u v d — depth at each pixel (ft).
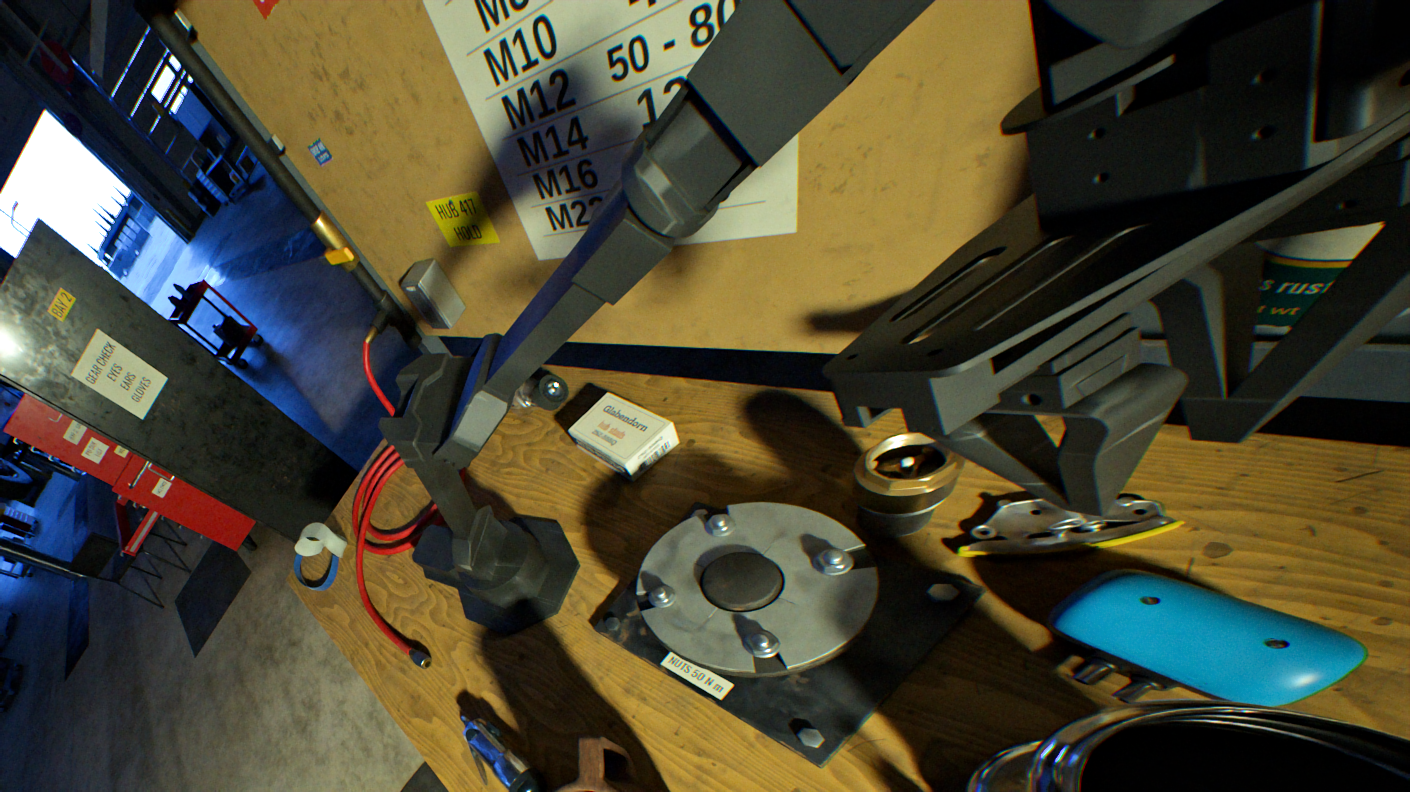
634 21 1.109
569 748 1.927
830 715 1.420
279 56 1.901
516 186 1.737
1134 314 0.851
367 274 2.861
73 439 7.916
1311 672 0.896
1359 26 0.277
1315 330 0.432
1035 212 0.467
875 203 1.131
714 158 0.536
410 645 2.749
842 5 0.397
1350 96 0.292
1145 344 0.792
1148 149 0.366
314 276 16.230
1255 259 0.463
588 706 1.941
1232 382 0.495
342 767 6.443
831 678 1.451
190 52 2.037
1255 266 0.465
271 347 16.407
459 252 2.298
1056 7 0.334
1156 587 1.043
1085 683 1.140
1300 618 0.942
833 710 1.420
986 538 1.355
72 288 5.251
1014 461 0.540
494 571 2.215
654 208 0.585
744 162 0.524
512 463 2.762
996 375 0.423
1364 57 0.281
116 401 5.975
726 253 1.469
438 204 2.085
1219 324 0.481
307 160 2.407
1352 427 2.493
